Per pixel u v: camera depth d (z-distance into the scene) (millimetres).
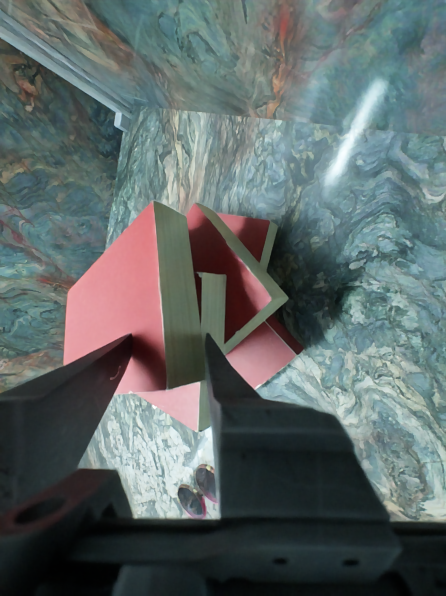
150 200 358
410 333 187
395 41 112
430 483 191
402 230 183
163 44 182
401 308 189
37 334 435
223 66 180
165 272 117
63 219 374
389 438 204
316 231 220
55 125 311
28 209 333
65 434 79
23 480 65
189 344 114
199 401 141
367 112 169
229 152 266
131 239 141
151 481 452
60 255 397
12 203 316
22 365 442
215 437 69
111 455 547
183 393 150
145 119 343
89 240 424
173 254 126
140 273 128
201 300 138
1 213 312
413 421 193
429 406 185
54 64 271
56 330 461
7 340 398
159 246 120
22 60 263
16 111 278
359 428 218
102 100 324
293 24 124
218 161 276
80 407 85
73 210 379
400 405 197
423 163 171
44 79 283
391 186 183
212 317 147
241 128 254
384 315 196
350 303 210
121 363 111
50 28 225
